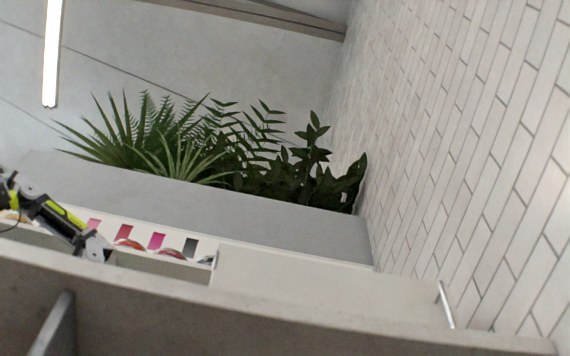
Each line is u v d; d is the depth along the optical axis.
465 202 1.307
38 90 6.800
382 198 2.133
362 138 2.773
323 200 2.798
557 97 0.942
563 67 0.933
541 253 0.905
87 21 5.925
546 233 0.902
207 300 0.731
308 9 4.563
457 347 0.758
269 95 5.046
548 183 0.928
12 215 1.573
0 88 7.287
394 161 2.063
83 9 5.899
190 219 2.050
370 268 2.001
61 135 6.826
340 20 4.456
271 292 0.993
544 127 0.977
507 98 1.168
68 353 0.727
